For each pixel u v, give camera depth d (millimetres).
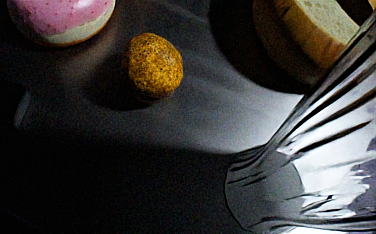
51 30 188
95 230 147
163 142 190
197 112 207
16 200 144
